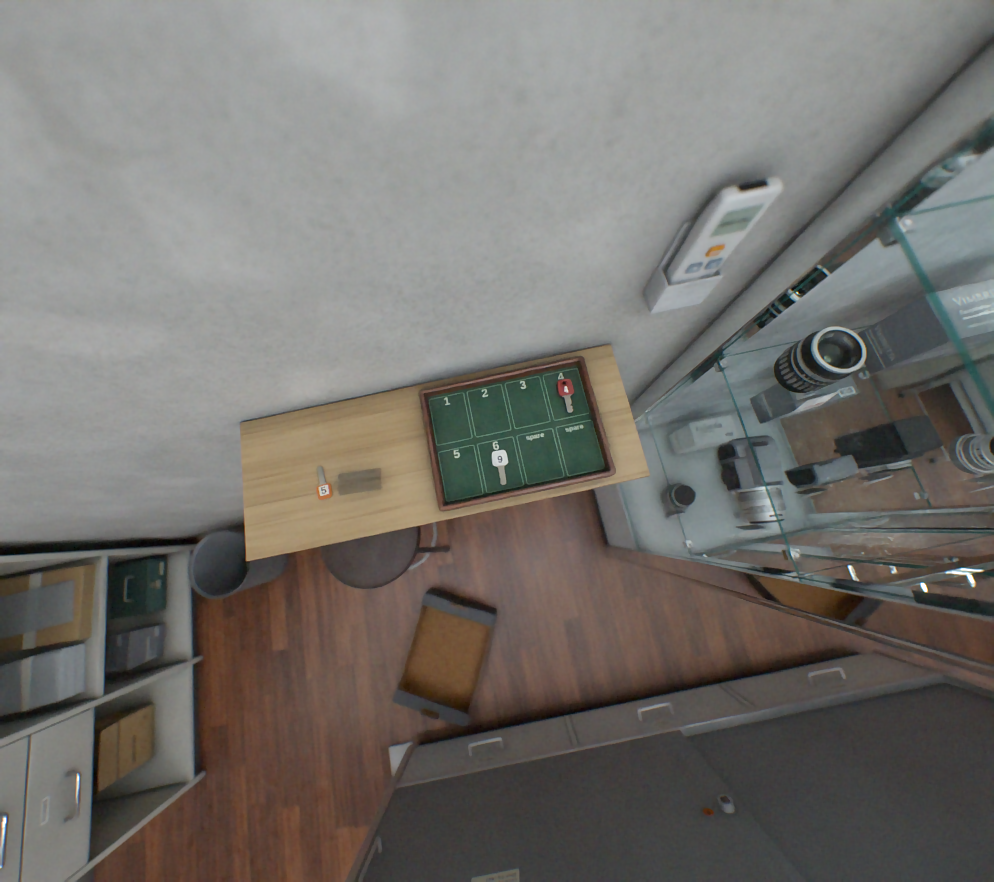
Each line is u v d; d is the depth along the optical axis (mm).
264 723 1476
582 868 761
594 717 1304
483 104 218
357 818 1390
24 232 236
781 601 544
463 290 380
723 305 531
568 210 308
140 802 1313
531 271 373
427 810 1020
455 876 803
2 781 919
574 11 186
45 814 982
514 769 1114
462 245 321
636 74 220
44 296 285
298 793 1417
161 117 194
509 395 555
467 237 313
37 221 231
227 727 1479
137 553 1376
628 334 559
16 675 1117
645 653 1460
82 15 155
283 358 433
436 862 848
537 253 350
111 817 1256
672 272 393
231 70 182
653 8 192
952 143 266
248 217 257
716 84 234
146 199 231
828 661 1358
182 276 293
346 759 1434
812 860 704
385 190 258
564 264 373
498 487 526
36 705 1096
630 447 535
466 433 546
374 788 1408
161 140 203
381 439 557
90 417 473
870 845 709
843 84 251
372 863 883
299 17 169
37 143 194
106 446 565
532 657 1478
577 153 260
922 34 231
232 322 356
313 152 225
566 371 559
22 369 359
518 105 223
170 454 650
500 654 1486
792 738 1032
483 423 548
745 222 330
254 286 318
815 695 1160
